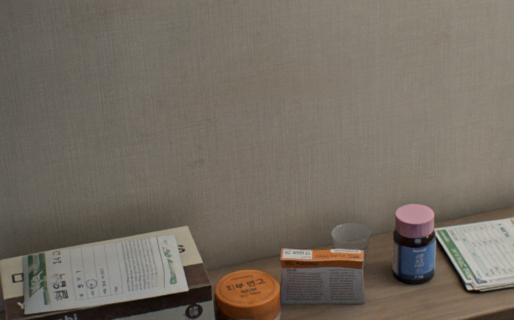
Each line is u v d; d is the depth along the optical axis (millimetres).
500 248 1259
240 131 1201
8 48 1087
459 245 1266
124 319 1080
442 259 1257
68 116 1136
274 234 1271
